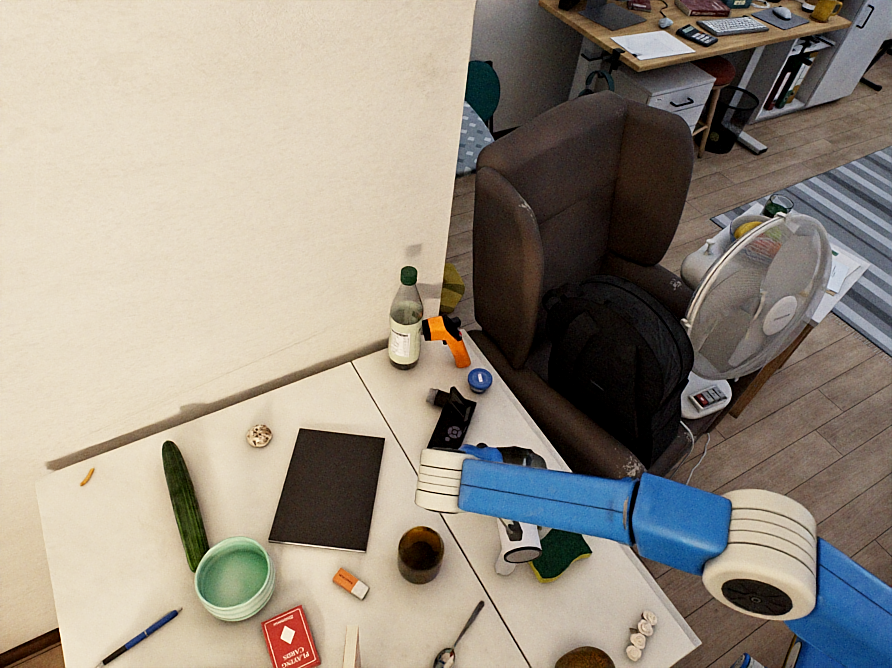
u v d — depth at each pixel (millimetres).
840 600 574
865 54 3768
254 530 1080
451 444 1205
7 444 1067
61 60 711
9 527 1215
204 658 943
